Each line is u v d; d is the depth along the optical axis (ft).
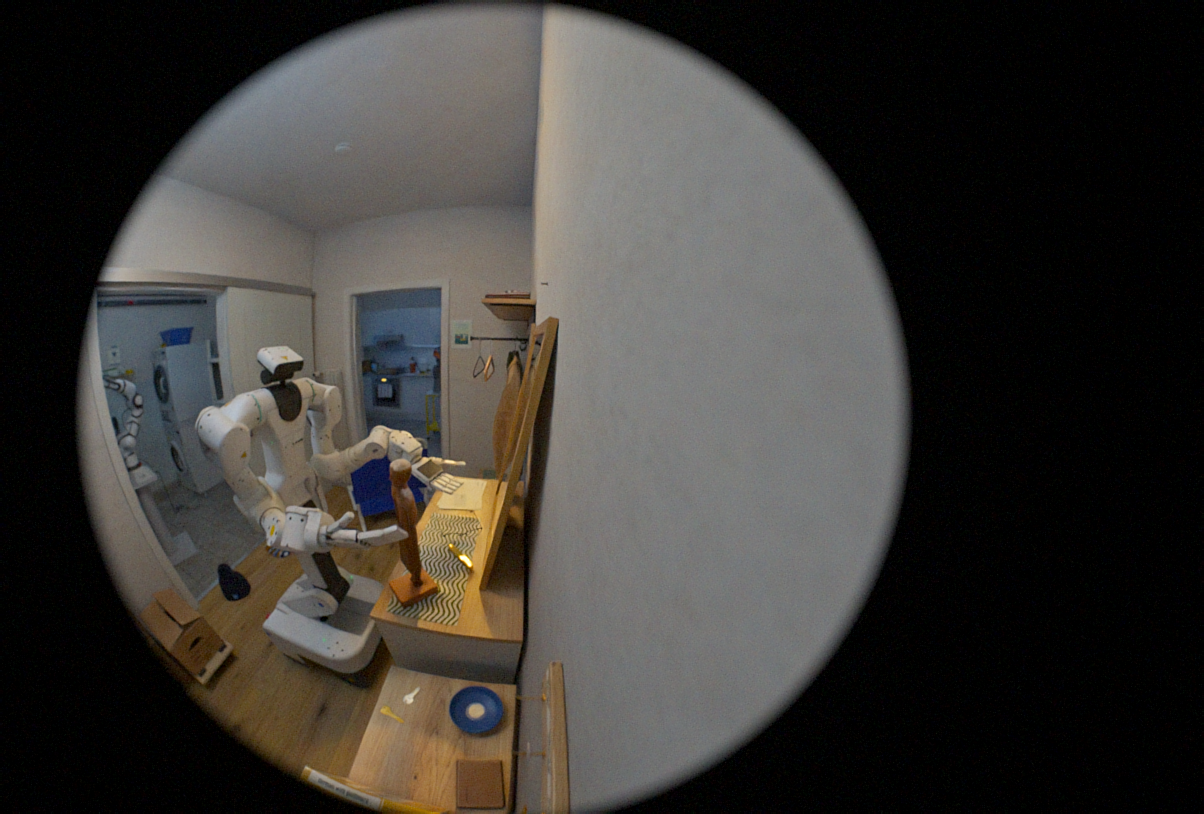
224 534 5.330
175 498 5.977
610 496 0.551
